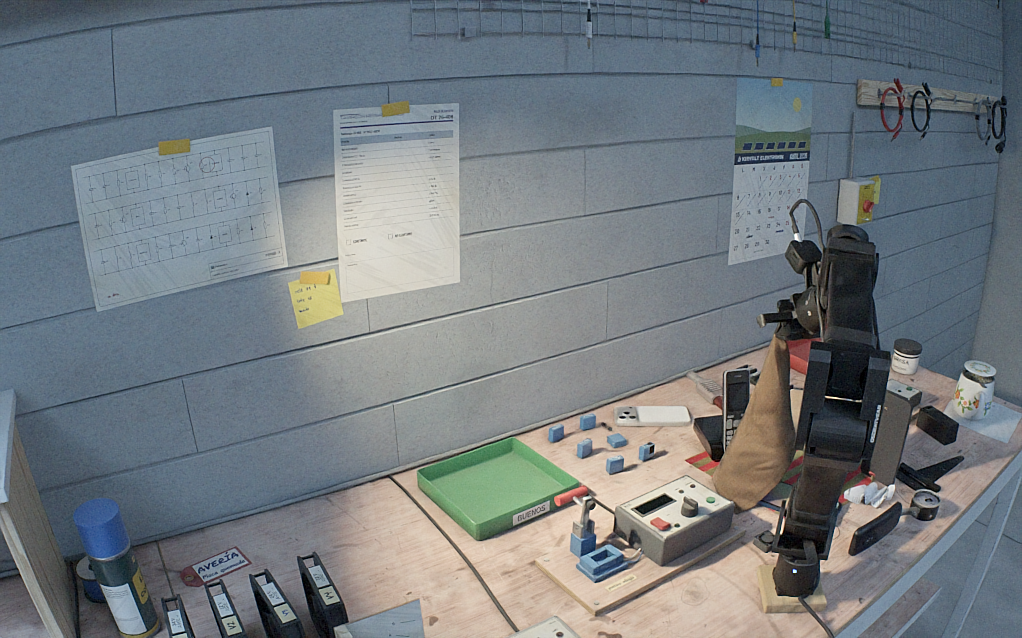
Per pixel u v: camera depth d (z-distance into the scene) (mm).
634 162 1371
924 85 1805
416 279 1196
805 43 1552
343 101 1045
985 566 1417
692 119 1420
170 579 978
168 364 1015
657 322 1527
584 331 1424
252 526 1118
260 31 946
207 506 1111
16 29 756
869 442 655
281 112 1000
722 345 1672
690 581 971
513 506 1167
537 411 1420
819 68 1604
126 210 919
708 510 1030
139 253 946
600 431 1395
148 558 1021
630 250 1428
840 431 665
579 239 1353
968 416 1307
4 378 878
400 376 1235
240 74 951
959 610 1490
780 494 1134
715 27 1385
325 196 1076
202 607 926
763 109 1525
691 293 1560
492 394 1350
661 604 931
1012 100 2298
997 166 2437
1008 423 1287
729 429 1244
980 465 1157
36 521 835
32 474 934
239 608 930
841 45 1632
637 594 953
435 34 1077
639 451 1282
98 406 971
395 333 1207
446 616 929
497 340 1320
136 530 1052
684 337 1589
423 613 935
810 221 1737
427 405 1282
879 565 947
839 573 946
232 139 972
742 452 1125
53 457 948
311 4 973
